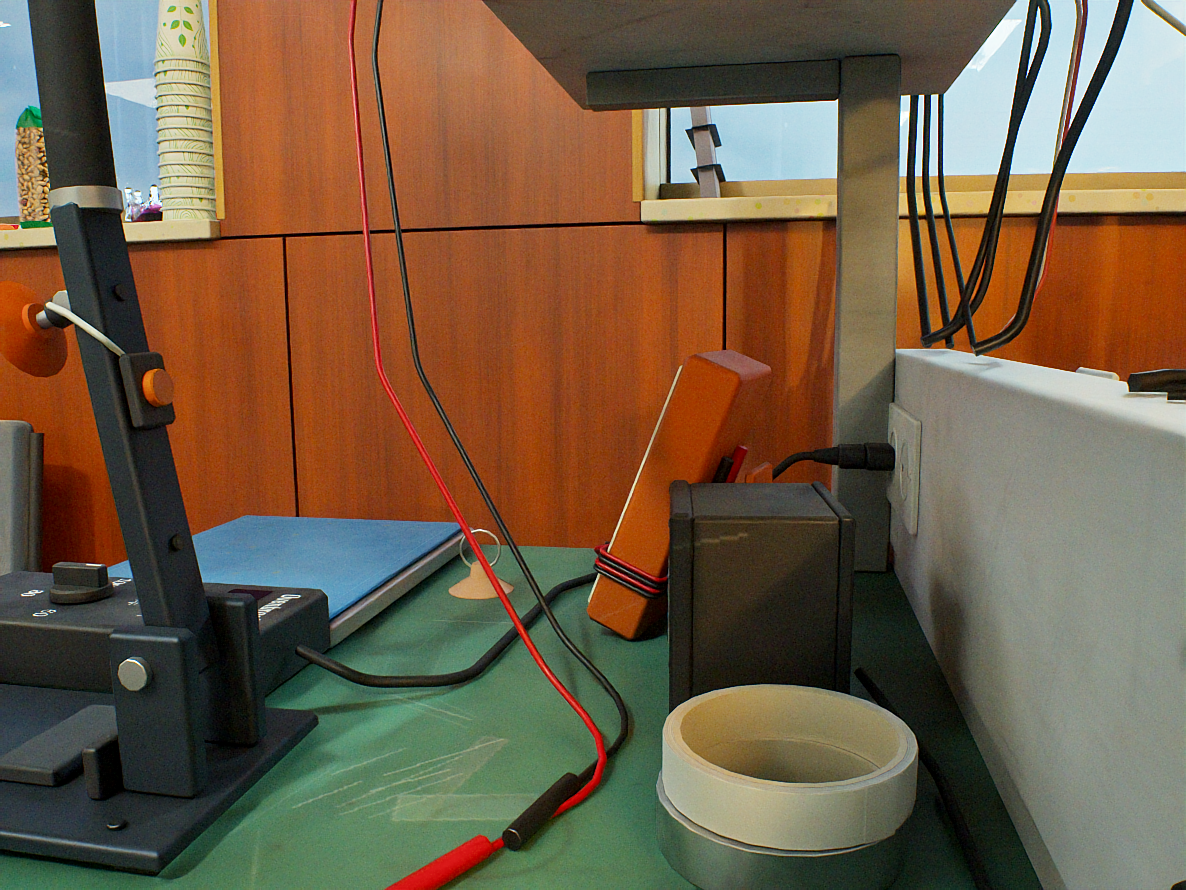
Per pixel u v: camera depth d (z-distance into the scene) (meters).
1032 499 0.305
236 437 1.331
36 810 0.324
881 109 0.630
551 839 0.332
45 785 0.341
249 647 0.370
